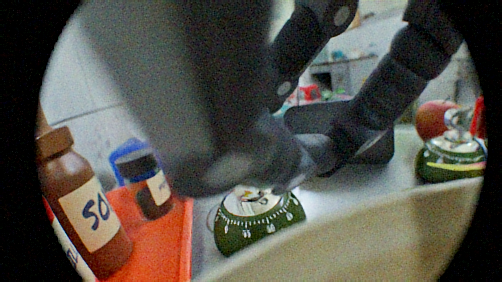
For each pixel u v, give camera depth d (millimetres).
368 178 225
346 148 76
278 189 56
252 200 158
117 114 489
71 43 323
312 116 280
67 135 136
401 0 2049
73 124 304
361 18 2744
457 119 170
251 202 158
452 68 1751
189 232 161
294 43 71
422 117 246
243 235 145
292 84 84
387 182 210
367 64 2649
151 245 183
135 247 183
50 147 119
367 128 70
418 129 258
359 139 72
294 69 77
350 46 3152
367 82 66
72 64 324
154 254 171
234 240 147
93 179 150
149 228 209
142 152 218
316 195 217
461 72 1531
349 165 262
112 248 152
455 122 171
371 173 233
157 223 216
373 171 236
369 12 2570
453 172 163
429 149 192
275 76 77
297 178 56
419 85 54
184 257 136
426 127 243
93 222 140
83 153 316
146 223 219
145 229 208
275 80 77
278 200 160
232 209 159
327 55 3825
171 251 172
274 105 90
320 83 3677
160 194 218
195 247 177
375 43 2655
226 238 151
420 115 250
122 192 265
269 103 87
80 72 351
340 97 452
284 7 4448
